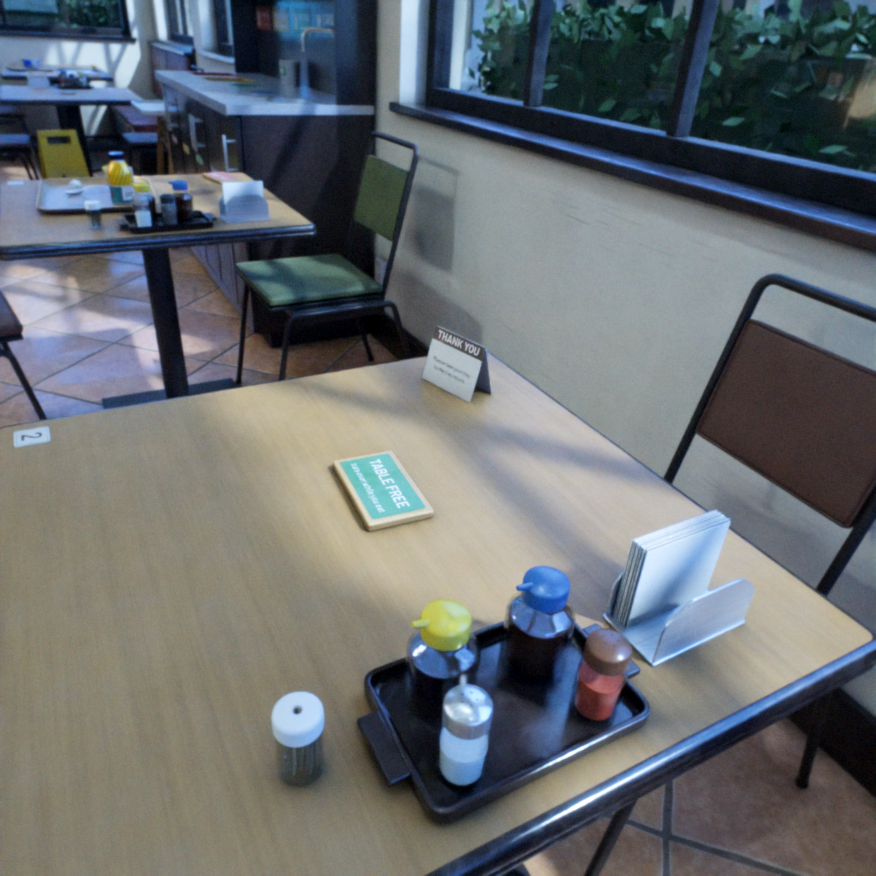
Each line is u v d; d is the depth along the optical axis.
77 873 0.438
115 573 0.670
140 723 0.532
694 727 0.556
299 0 2.941
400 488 0.799
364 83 2.536
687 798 1.270
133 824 0.466
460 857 0.459
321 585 0.672
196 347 2.848
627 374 1.682
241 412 0.954
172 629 0.614
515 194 1.937
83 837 0.457
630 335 1.645
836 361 1.027
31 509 0.748
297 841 0.462
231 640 0.607
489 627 0.614
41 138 3.740
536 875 1.140
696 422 1.239
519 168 1.897
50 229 1.666
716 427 1.199
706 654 0.623
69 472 0.810
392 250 2.205
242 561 0.695
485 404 1.013
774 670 0.611
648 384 1.625
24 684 0.556
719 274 1.386
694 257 1.433
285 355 2.132
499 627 0.616
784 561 1.387
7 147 4.011
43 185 2.010
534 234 1.897
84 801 0.477
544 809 0.490
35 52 5.945
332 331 2.977
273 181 2.552
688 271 1.454
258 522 0.750
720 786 1.294
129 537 0.717
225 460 0.850
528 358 2.044
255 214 1.834
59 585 0.653
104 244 1.620
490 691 0.569
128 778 0.493
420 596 0.666
